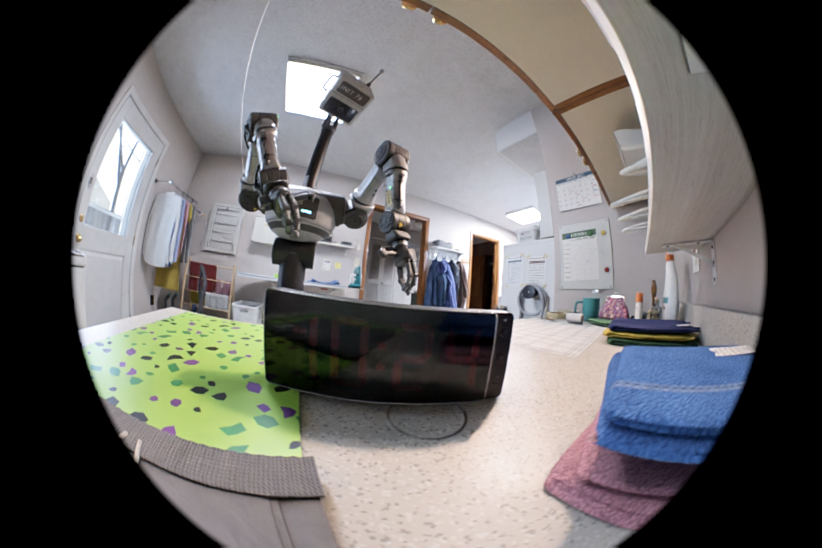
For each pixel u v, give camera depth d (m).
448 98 1.255
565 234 0.984
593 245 0.827
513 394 0.168
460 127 1.581
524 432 0.104
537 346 0.342
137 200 0.508
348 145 1.922
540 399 0.150
